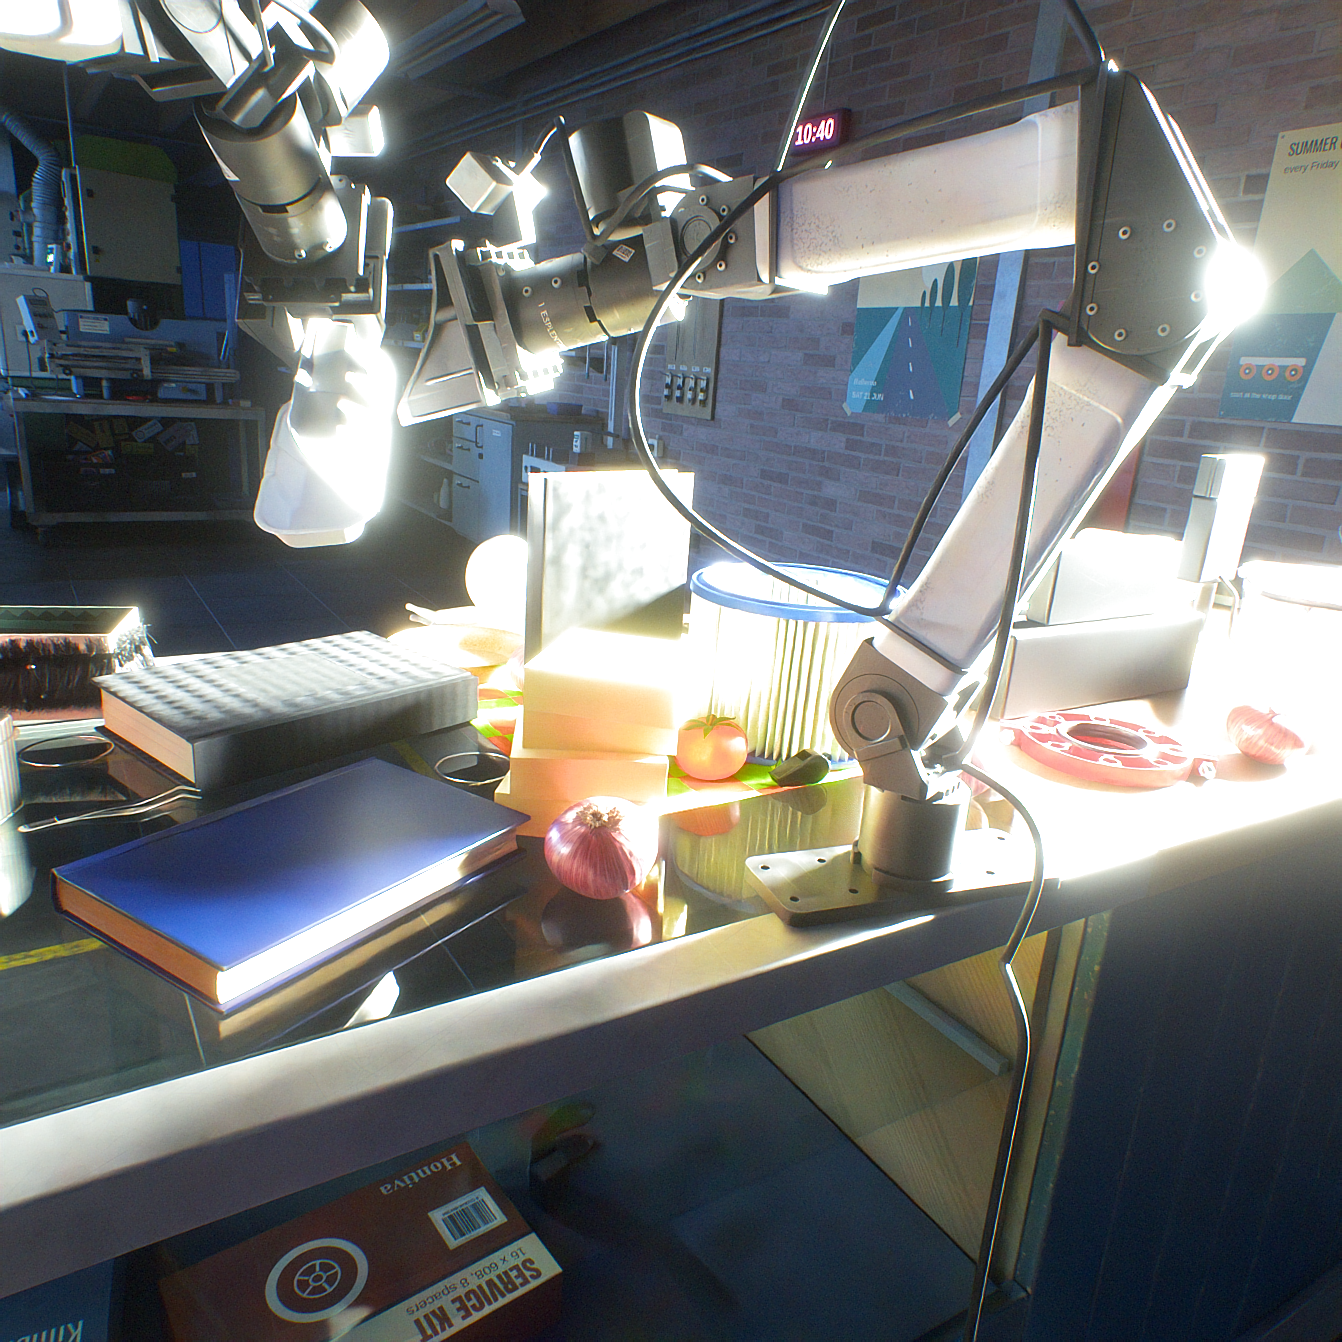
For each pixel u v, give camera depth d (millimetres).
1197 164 2855
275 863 572
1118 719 961
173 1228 414
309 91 607
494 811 654
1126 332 483
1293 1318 1253
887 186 554
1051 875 661
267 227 641
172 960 507
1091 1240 942
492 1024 493
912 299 3768
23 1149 403
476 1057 471
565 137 627
